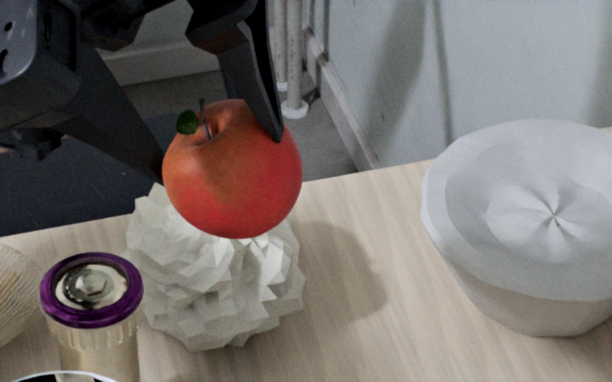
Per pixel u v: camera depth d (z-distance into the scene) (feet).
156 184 3.089
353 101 7.321
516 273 2.894
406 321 3.133
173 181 2.244
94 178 4.907
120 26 2.168
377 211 3.387
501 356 3.061
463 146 3.177
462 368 3.036
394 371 3.029
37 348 3.072
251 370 3.030
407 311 3.154
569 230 3.059
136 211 3.090
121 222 3.356
